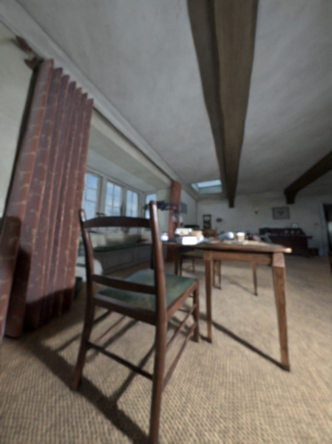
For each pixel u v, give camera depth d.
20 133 0.859
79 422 0.410
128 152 1.790
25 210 0.826
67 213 0.992
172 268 2.199
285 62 1.053
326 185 3.663
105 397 0.473
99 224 0.465
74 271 1.012
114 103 1.399
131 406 0.449
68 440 0.375
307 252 3.378
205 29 0.886
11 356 0.626
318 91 1.266
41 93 0.836
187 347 0.682
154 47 0.974
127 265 2.221
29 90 0.906
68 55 1.021
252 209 4.463
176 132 1.795
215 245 0.731
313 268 2.268
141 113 1.513
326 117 1.547
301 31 0.891
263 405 0.454
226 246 0.690
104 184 2.427
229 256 0.710
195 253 1.697
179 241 0.877
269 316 0.943
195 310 0.725
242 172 2.957
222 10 0.709
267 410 0.442
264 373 0.558
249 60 0.914
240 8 0.701
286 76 1.147
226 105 1.236
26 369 0.567
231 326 0.839
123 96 1.326
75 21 0.856
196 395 0.481
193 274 1.888
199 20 0.849
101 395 0.479
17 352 0.647
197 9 0.807
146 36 0.919
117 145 1.633
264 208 4.318
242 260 0.682
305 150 2.161
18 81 0.859
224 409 0.443
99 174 2.341
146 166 2.172
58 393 0.484
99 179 2.387
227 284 1.528
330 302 1.143
